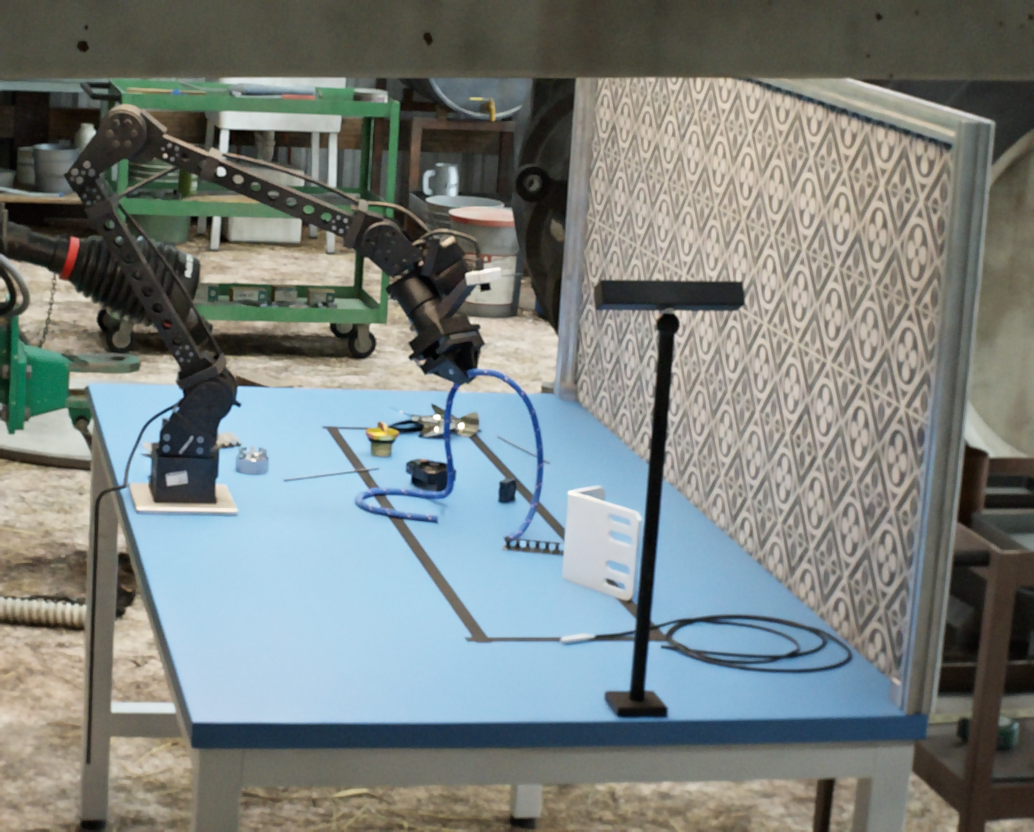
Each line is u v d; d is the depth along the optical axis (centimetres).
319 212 365.5
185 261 610.7
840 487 328.0
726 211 378.3
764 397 358.7
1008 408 555.8
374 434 406.9
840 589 326.4
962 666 408.2
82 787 453.9
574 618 327.5
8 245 602.4
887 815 298.1
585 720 288.5
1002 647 348.2
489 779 288.6
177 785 480.5
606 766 290.8
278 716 284.1
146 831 456.7
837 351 331.0
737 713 293.4
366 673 300.9
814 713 294.6
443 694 294.9
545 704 293.4
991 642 347.7
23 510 668.0
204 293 904.0
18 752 492.0
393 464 403.7
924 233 303.4
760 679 306.3
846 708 296.9
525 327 967.8
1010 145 534.4
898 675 305.8
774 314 355.8
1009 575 346.6
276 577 338.1
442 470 386.8
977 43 113.5
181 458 367.8
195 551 347.9
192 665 299.8
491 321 975.9
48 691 528.7
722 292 286.7
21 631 567.2
